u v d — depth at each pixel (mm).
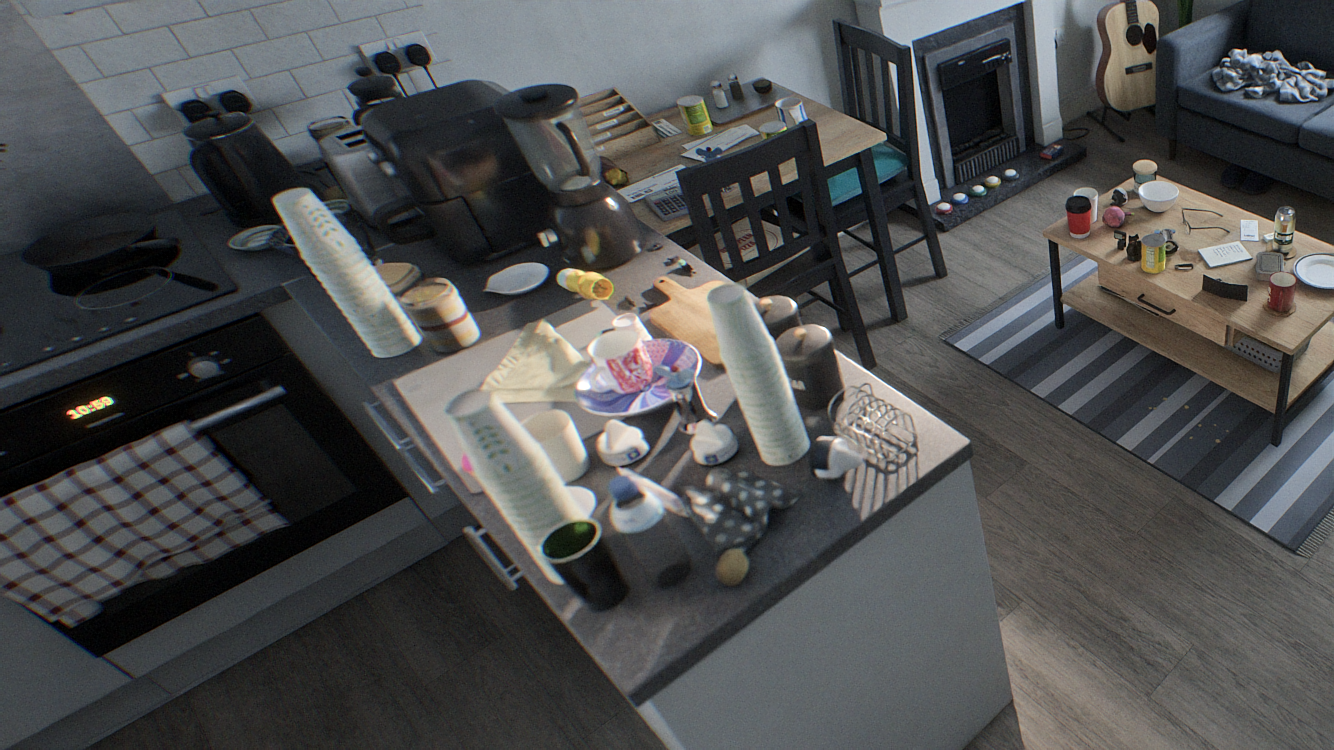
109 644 1919
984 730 2096
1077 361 3119
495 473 1172
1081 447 2807
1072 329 3258
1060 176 4150
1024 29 3946
